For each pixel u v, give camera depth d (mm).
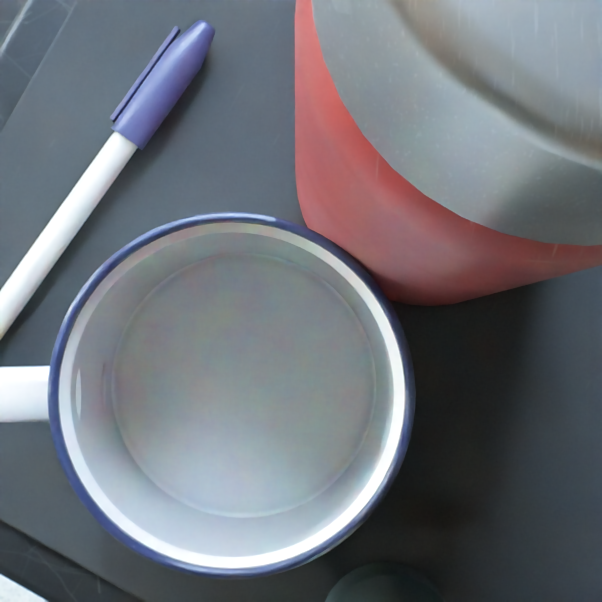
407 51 129
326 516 333
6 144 395
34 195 395
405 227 207
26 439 392
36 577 394
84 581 394
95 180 385
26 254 394
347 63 161
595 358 393
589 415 393
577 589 391
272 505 388
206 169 395
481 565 391
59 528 391
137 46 396
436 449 392
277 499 389
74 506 391
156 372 390
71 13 397
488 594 391
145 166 395
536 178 139
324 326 390
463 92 125
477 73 122
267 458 389
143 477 380
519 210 159
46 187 395
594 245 195
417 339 393
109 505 315
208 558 315
